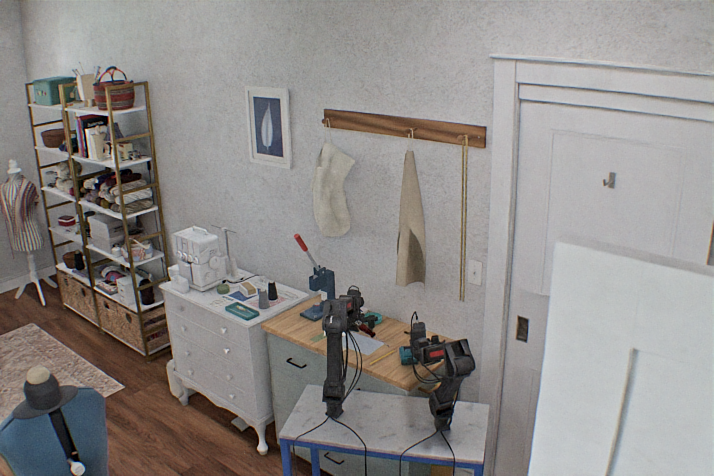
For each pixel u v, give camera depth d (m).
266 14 3.109
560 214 2.417
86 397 1.735
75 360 4.337
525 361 2.713
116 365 4.292
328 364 2.375
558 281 0.773
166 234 4.321
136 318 4.257
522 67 2.308
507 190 2.495
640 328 0.716
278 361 3.101
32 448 1.583
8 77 5.131
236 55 3.340
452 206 2.713
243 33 3.257
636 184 2.183
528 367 2.711
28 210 4.992
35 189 5.016
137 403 3.857
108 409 3.787
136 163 3.968
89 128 4.095
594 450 0.802
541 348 2.641
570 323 0.777
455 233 2.742
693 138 2.001
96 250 4.370
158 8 3.688
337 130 3.020
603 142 2.222
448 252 2.796
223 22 3.336
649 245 2.211
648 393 0.741
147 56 3.898
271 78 3.213
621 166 2.202
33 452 1.584
